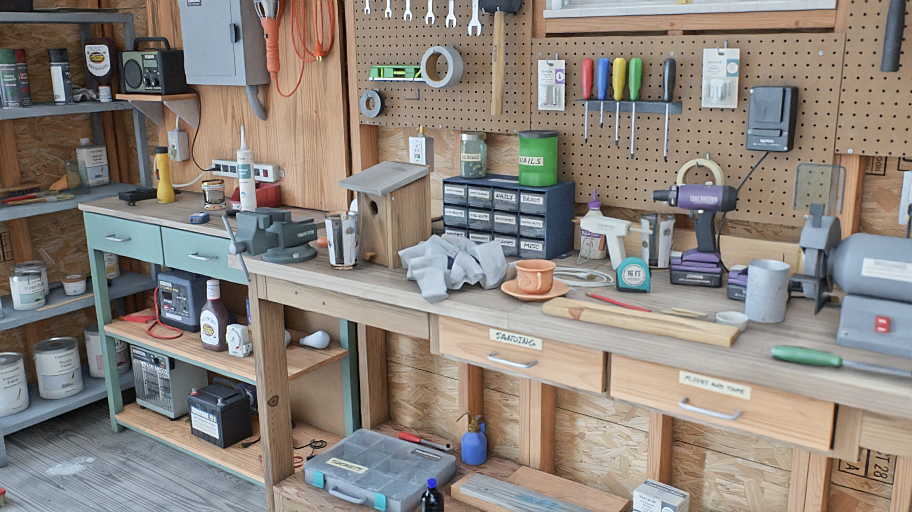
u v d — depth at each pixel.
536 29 2.140
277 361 2.328
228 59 2.682
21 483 2.800
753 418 1.461
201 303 2.951
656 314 1.609
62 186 3.180
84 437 3.122
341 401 2.891
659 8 1.926
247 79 2.663
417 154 2.399
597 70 1.988
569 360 1.665
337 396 2.898
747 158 1.869
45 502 2.681
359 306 2.011
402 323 1.938
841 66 1.715
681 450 2.253
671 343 1.508
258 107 2.754
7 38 3.131
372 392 2.695
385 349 2.836
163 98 2.851
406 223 2.028
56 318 3.442
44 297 3.031
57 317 3.445
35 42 3.218
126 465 2.910
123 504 2.663
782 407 1.426
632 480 2.367
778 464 2.098
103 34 3.362
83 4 3.311
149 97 2.881
